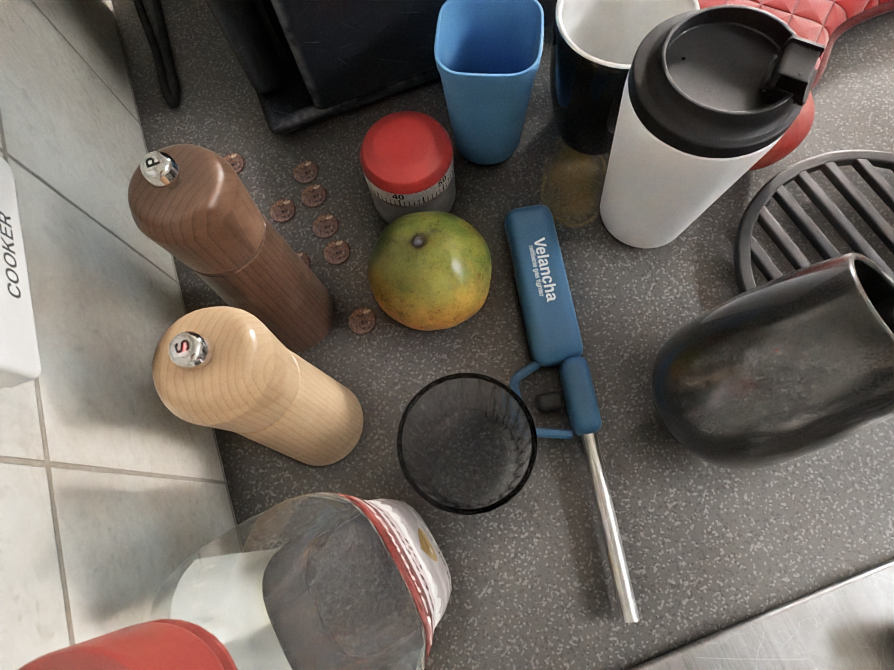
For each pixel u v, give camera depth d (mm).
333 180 417
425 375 366
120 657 78
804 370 243
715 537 325
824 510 325
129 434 267
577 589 322
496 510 338
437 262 319
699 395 278
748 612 312
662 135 265
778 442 264
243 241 251
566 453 345
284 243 297
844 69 417
